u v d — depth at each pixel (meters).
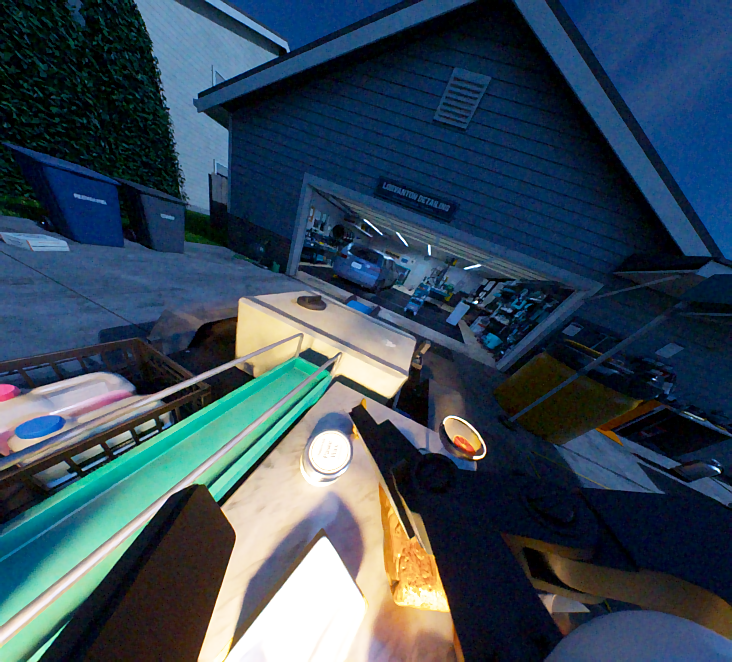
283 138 3.209
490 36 2.158
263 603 0.187
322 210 6.398
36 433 0.312
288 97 2.955
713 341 2.646
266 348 0.347
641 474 2.224
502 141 2.464
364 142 2.904
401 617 0.229
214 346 0.948
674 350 2.805
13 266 1.524
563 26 1.841
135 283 1.918
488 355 4.470
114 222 2.333
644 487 2.011
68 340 1.158
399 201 3.057
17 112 2.384
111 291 1.684
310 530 0.266
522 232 2.782
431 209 2.973
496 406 2.400
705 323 2.599
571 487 1.612
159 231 2.714
